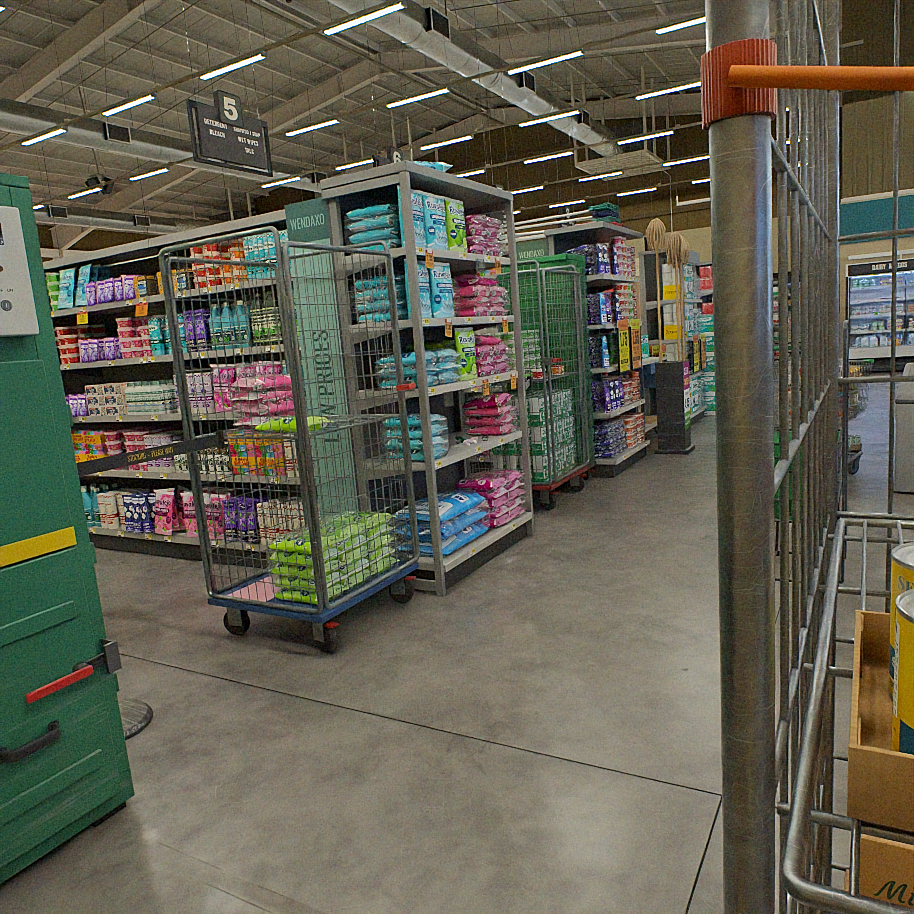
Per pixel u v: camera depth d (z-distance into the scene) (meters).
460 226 3.723
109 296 4.501
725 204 0.300
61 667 1.817
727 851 0.357
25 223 1.757
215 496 4.317
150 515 4.671
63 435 1.851
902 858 0.767
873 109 13.043
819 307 0.754
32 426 1.752
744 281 0.301
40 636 1.769
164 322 4.469
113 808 1.987
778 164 0.422
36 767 1.762
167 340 4.489
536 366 4.829
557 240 5.983
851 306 13.647
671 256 6.429
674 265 6.645
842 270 13.720
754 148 0.292
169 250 2.916
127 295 4.405
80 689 1.862
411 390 3.309
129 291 4.403
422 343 3.332
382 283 3.165
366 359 3.741
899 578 0.500
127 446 4.681
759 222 0.297
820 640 0.637
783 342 0.464
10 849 1.708
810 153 0.657
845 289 13.755
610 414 5.838
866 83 0.258
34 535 1.759
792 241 0.527
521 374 4.294
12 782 1.712
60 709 1.815
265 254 3.851
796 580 0.570
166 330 4.480
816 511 0.791
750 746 0.337
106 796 1.929
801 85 0.269
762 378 0.308
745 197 0.295
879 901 0.351
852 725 0.425
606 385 5.856
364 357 3.726
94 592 1.932
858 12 12.874
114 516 4.862
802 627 0.657
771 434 0.316
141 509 4.625
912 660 0.410
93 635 1.930
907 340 13.069
